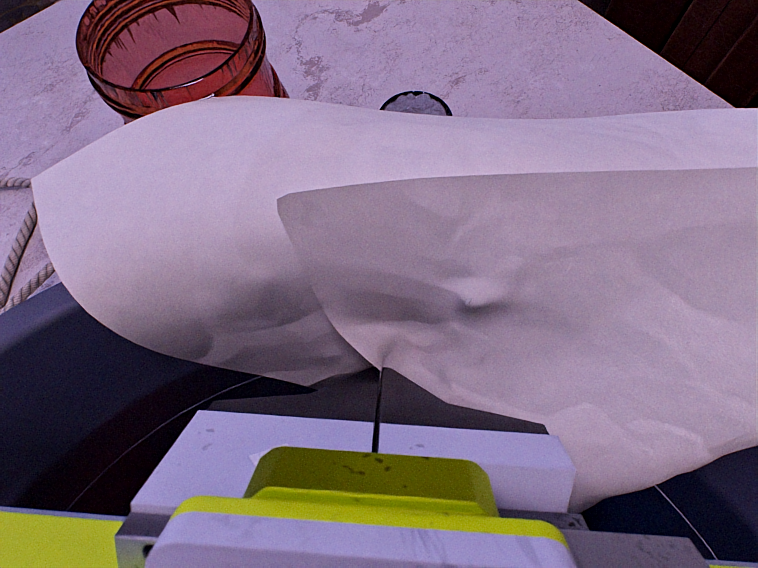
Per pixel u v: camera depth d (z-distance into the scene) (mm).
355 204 109
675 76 437
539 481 91
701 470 139
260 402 111
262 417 101
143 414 161
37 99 445
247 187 124
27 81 453
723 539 148
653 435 118
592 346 119
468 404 151
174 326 135
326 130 132
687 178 89
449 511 64
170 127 146
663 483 159
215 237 123
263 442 92
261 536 59
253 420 99
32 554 78
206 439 92
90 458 159
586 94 432
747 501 133
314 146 126
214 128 141
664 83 434
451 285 124
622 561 72
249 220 122
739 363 103
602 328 115
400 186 104
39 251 386
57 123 434
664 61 444
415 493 64
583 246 104
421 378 159
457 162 117
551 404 132
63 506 163
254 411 107
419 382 160
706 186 89
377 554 57
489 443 96
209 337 142
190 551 57
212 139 137
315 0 483
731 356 103
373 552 57
